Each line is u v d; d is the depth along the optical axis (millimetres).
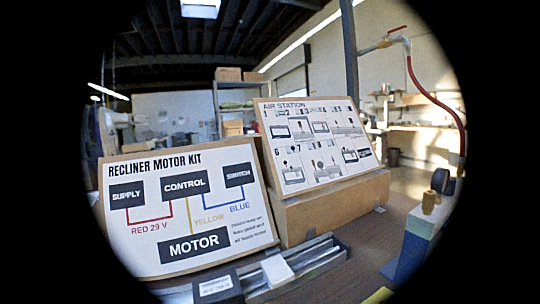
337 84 4959
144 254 350
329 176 533
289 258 378
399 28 539
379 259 368
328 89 5331
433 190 252
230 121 2667
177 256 375
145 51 7527
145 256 349
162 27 5609
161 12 4869
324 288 317
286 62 6859
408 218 270
